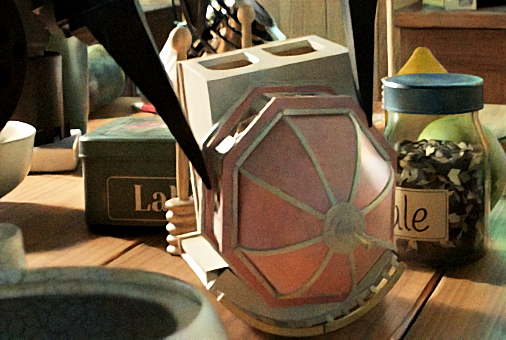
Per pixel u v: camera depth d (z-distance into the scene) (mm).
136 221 775
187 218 718
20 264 386
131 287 334
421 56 955
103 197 778
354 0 529
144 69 527
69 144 981
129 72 526
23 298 344
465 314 601
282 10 3284
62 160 971
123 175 773
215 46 1034
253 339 575
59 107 997
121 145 769
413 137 947
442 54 2541
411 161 677
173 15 3279
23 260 388
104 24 519
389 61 1246
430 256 683
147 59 526
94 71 1249
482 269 677
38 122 980
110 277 342
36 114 978
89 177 778
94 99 1236
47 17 538
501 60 2505
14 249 387
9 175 808
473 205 687
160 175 768
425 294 639
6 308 347
